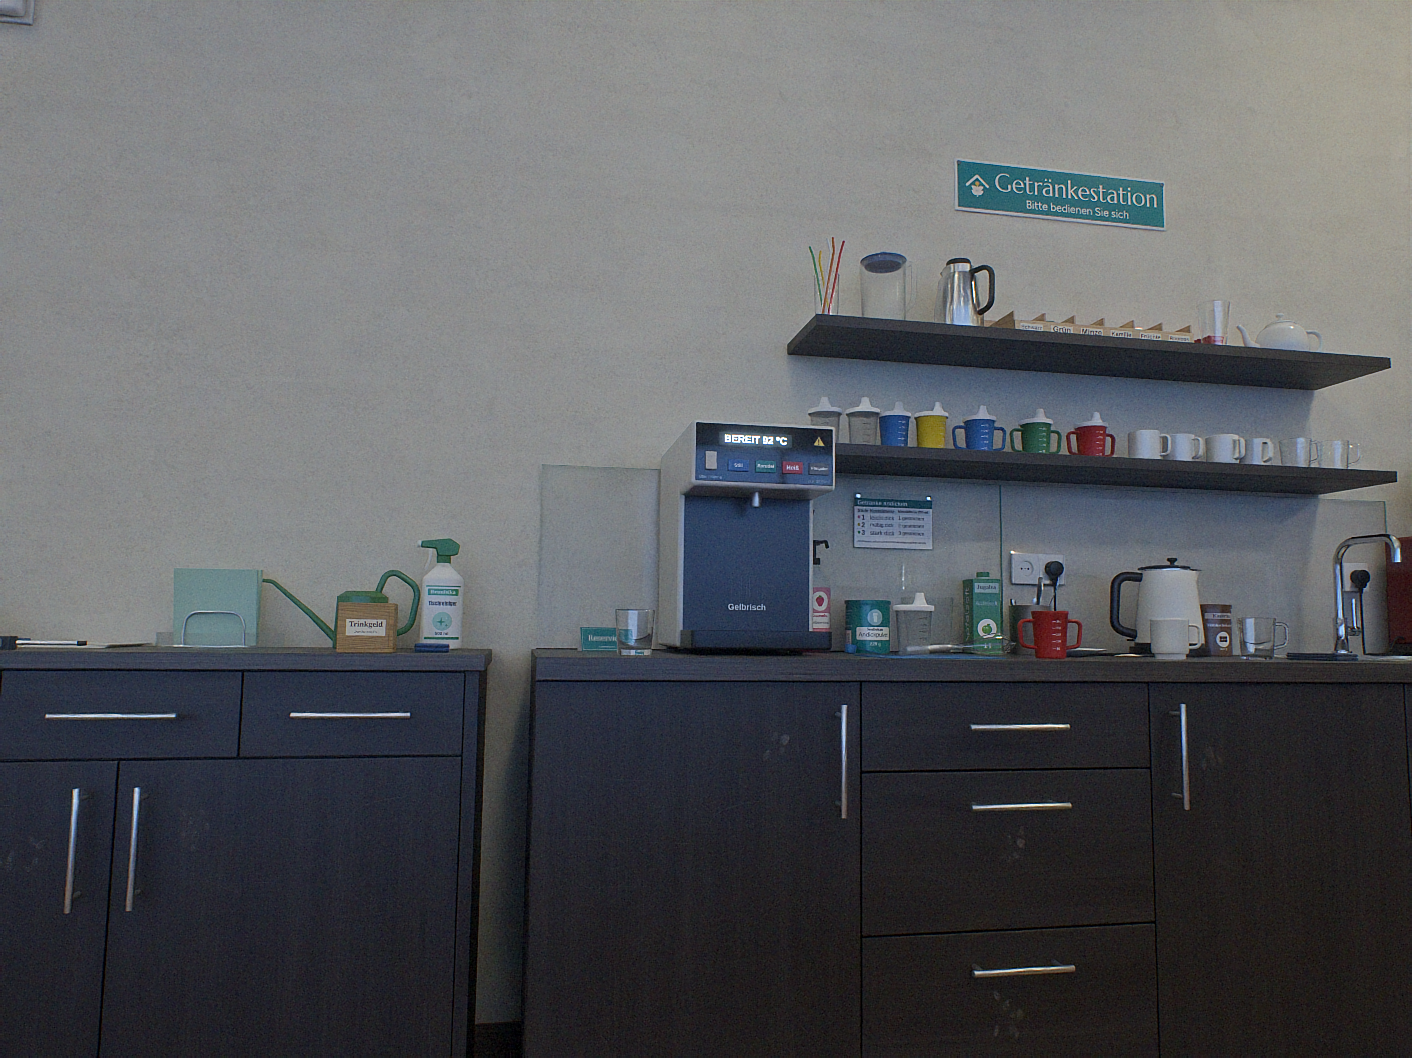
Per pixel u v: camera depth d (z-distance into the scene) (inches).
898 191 101.98
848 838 70.50
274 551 86.99
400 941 68.37
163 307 87.06
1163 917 74.67
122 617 84.13
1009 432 101.91
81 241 86.25
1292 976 76.31
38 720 65.30
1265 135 111.50
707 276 97.11
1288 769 77.92
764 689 70.31
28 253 85.34
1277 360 97.80
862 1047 69.36
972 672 72.66
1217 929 75.45
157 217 87.66
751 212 98.63
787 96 100.55
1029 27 106.82
